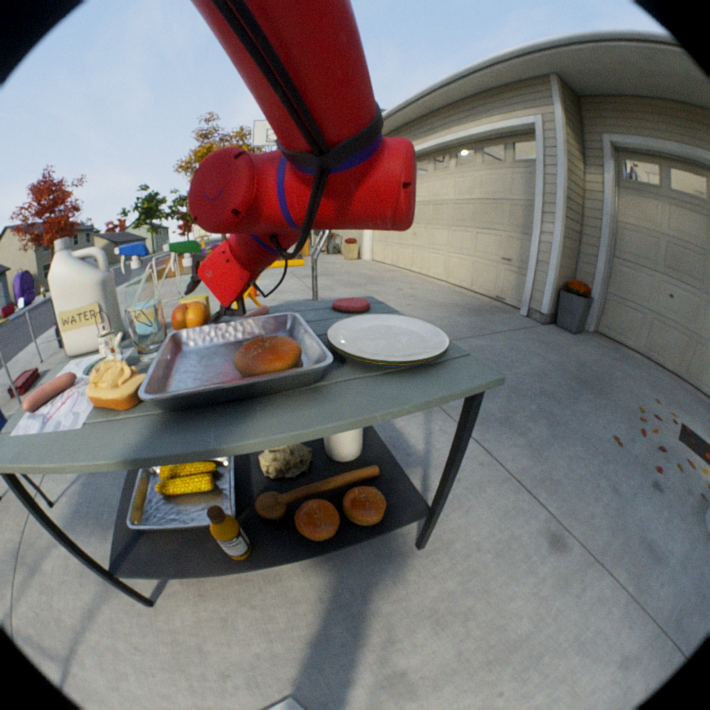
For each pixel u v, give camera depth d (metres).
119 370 0.300
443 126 3.259
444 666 0.342
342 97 0.122
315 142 0.146
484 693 0.238
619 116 1.185
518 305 3.220
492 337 2.259
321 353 0.392
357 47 0.094
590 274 2.411
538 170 2.162
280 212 0.243
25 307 1.182
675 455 0.759
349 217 0.238
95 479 0.728
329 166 0.170
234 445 0.269
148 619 0.348
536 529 0.686
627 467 0.819
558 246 2.271
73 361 0.411
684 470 0.642
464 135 2.945
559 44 0.809
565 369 1.731
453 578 0.586
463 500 0.845
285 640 0.416
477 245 3.682
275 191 0.226
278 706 0.226
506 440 1.111
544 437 1.103
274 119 0.137
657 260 1.624
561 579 0.491
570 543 0.597
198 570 0.412
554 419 1.218
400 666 0.358
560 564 0.540
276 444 0.289
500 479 0.913
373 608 0.519
